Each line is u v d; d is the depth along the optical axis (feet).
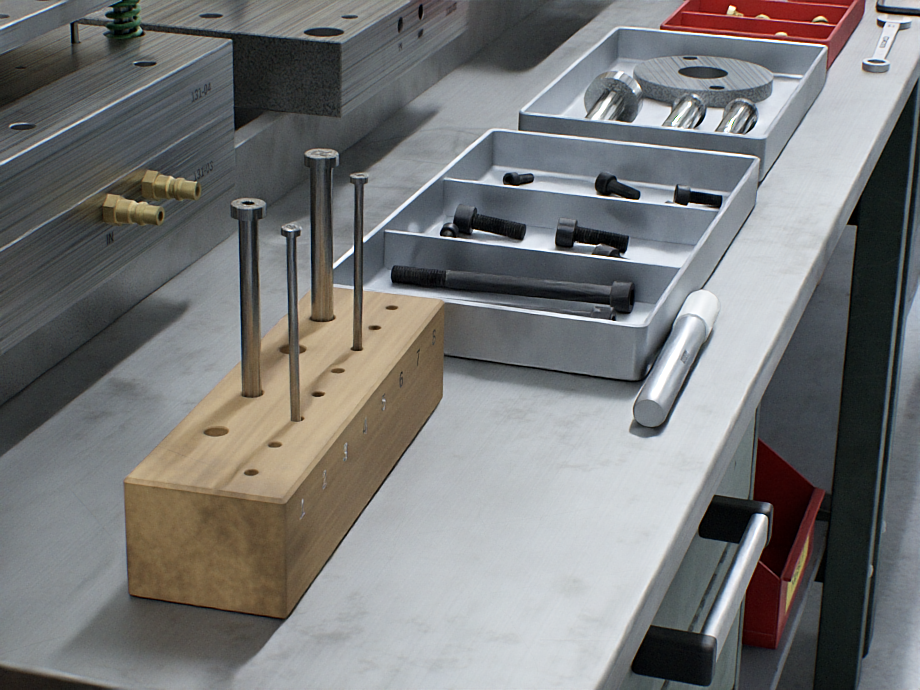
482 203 3.942
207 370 3.273
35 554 2.689
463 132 4.557
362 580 2.641
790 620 6.570
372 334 2.984
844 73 5.108
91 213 3.083
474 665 2.452
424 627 2.533
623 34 5.101
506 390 3.222
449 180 3.947
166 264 3.624
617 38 5.101
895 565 8.337
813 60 4.977
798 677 7.517
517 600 2.600
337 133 4.347
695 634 3.096
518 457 2.994
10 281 2.877
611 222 3.874
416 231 3.836
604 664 2.460
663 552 2.730
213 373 3.262
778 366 8.536
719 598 3.214
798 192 4.198
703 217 3.815
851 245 9.978
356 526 2.781
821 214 4.068
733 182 4.112
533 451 3.014
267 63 4.047
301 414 2.716
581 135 4.328
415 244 3.650
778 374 8.456
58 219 2.987
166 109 3.281
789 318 3.560
